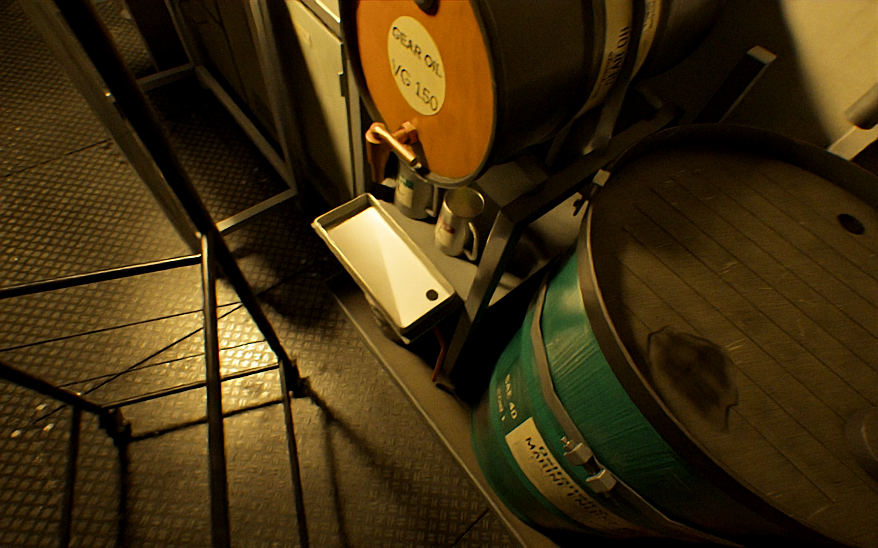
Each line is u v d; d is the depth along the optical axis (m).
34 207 1.551
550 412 0.732
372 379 1.379
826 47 0.764
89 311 1.383
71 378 1.276
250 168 1.760
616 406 0.551
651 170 0.691
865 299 0.606
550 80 0.579
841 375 0.538
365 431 1.297
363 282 0.977
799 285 0.606
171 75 1.790
